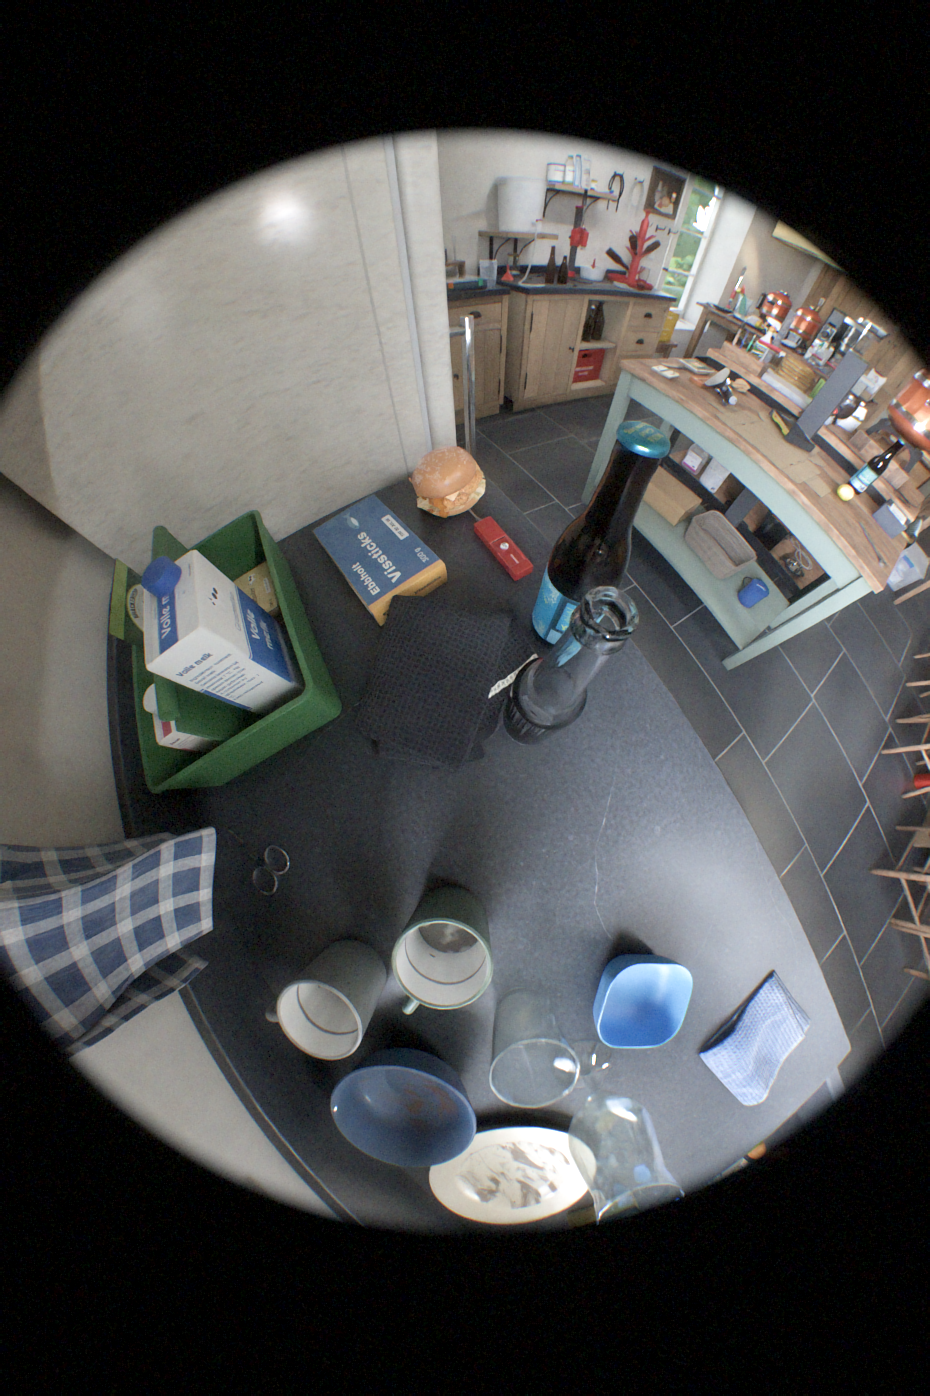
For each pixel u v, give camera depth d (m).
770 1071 0.178
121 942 0.124
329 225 0.151
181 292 0.139
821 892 0.947
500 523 0.443
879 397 1.741
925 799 1.007
